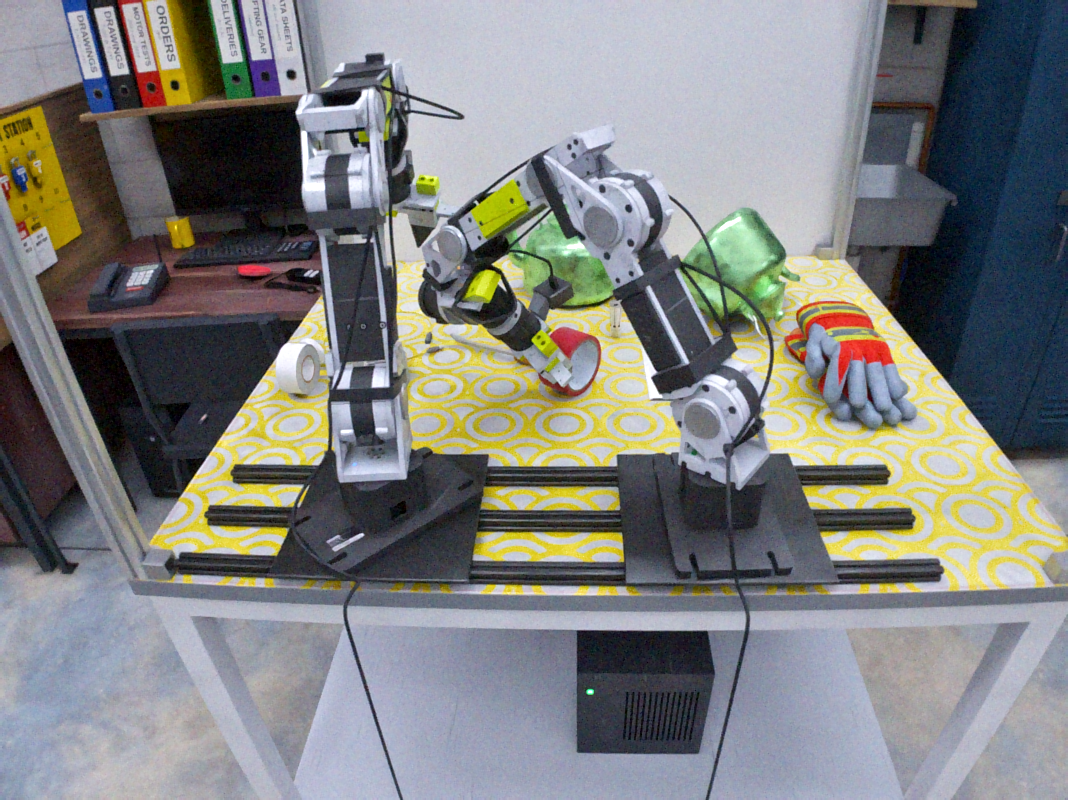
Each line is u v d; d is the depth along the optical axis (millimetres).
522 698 1399
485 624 820
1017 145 1738
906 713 1556
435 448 1009
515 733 1333
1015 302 1981
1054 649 1661
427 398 1123
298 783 1252
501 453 993
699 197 1514
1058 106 1678
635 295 729
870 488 893
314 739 1330
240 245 2217
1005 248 1893
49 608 1923
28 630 1852
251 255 2118
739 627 801
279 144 2127
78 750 1542
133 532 788
